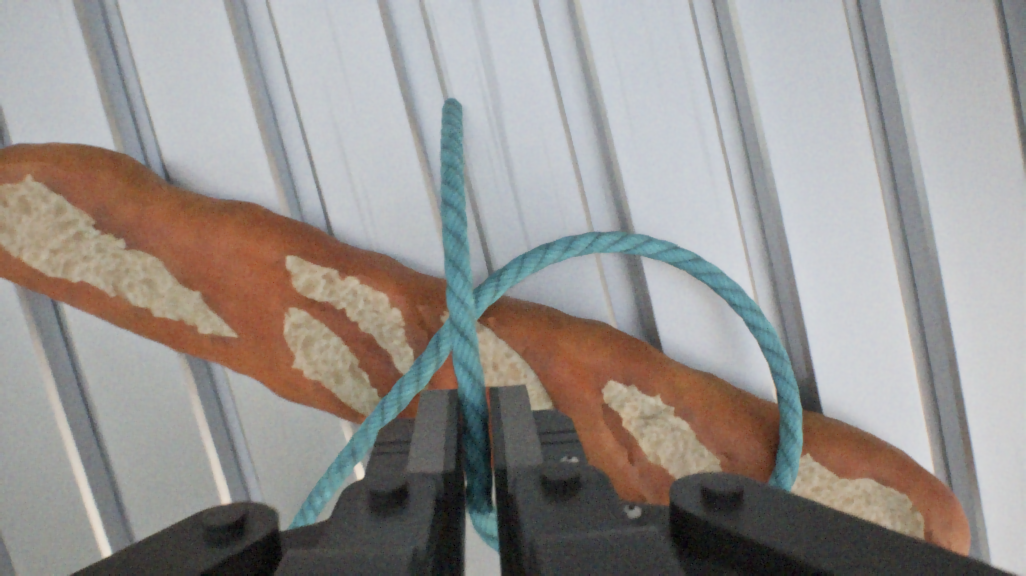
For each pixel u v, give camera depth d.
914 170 0.181
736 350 0.185
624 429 0.161
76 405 0.196
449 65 0.178
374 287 0.160
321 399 0.163
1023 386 0.185
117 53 0.190
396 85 0.178
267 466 0.190
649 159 0.180
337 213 0.182
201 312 0.161
